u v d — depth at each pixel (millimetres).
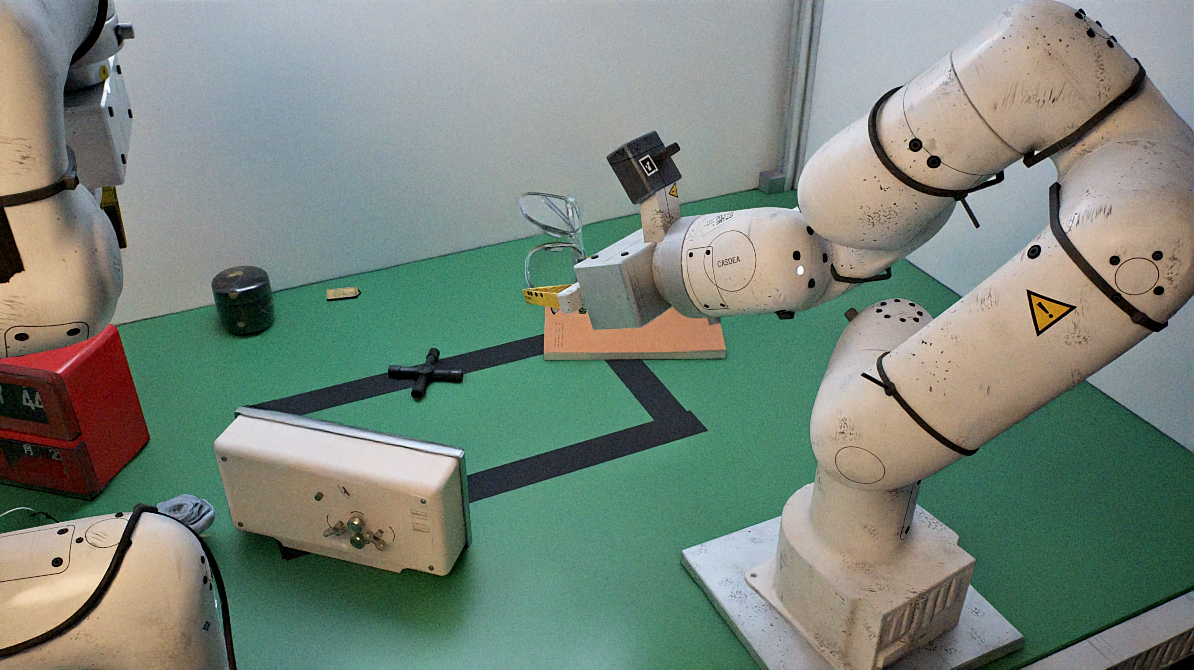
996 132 614
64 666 545
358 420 1117
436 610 897
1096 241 537
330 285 1353
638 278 782
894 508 793
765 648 846
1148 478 1042
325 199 1306
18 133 406
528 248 1437
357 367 1199
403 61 1259
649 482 1035
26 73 405
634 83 1412
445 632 877
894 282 1362
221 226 1266
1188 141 592
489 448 1079
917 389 613
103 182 626
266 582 924
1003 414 602
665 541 967
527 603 904
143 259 1245
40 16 426
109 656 548
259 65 1189
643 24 1373
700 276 751
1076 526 985
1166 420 1094
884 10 1336
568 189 1453
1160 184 537
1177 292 536
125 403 1036
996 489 1028
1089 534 976
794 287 723
